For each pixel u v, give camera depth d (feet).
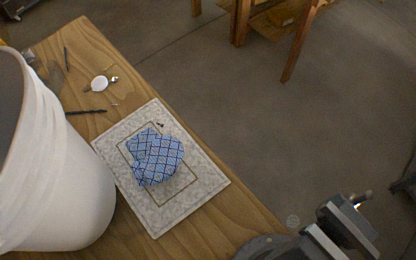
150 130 2.024
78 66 2.441
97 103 2.215
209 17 7.078
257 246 1.572
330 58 6.318
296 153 5.098
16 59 0.909
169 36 6.725
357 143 5.158
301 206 4.597
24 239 0.839
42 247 1.119
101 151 1.979
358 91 5.813
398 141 5.145
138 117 2.114
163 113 2.126
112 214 1.724
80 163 1.239
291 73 5.743
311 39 6.651
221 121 5.470
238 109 5.599
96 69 2.406
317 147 5.145
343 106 5.606
